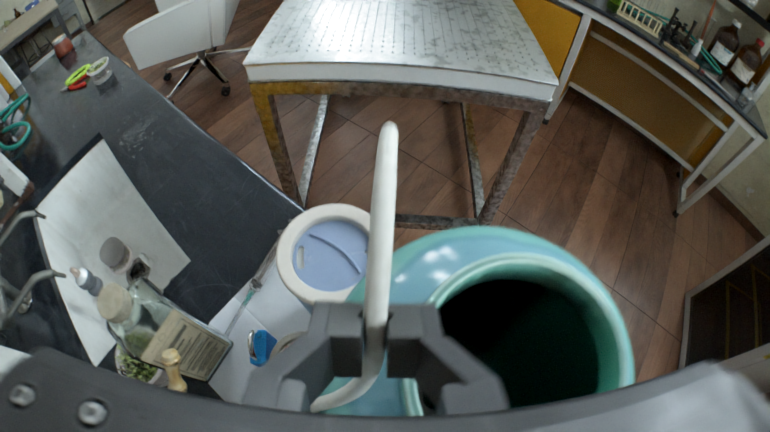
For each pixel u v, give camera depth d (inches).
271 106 33.22
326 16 33.02
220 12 53.56
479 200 53.62
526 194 60.22
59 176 20.86
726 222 59.62
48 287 15.39
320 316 3.74
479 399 2.70
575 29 47.74
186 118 23.27
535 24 52.70
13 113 26.39
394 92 31.14
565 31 49.53
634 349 45.04
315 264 10.67
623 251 54.64
